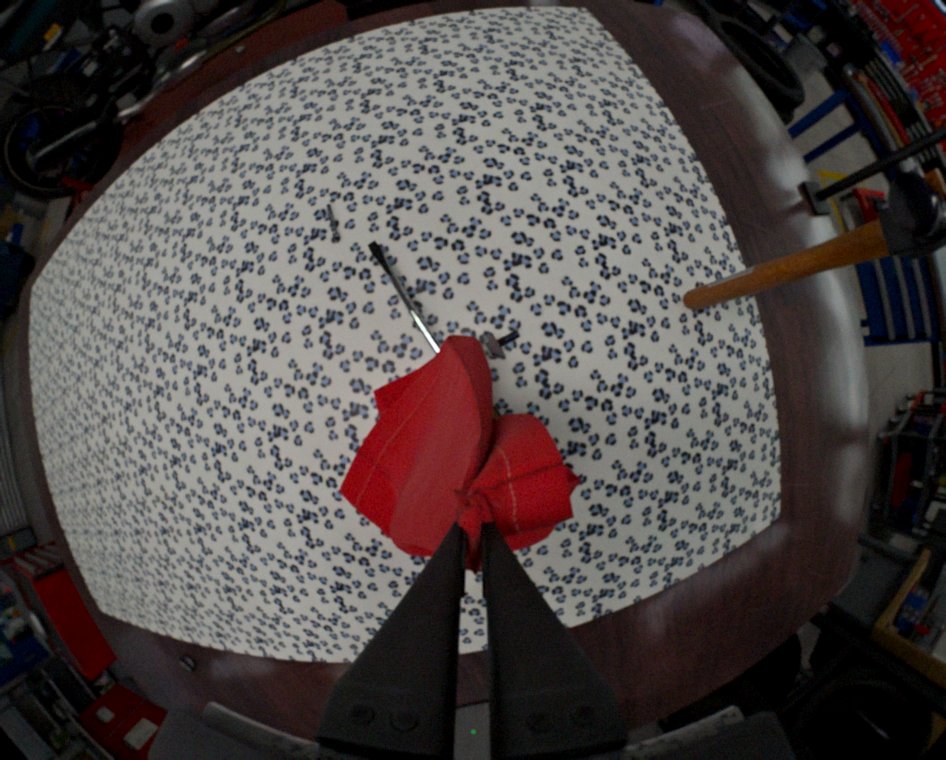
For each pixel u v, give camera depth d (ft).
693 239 0.978
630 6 1.000
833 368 0.980
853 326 0.985
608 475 0.967
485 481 0.358
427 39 0.983
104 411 0.955
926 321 1.081
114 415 0.955
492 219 0.974
